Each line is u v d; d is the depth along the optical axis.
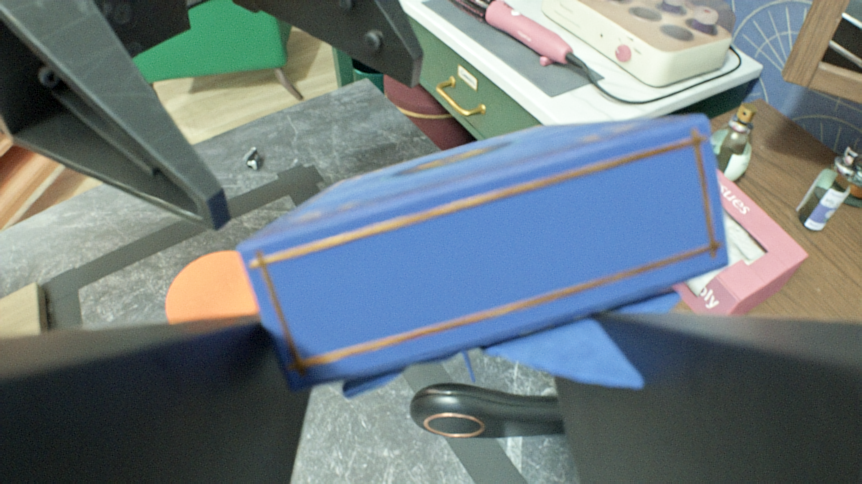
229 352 0.056
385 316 0.066
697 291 0.445
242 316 0.075
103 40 0.093
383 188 0.084
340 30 0.157
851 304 0.466
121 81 0.094
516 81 0.652
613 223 0.065
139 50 0.159
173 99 2.084
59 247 0.445
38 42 0.084
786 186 0.588
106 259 0.433
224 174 0.505
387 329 0.067
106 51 0.093
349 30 0.155
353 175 0.498
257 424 0.064
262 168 0.509
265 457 0.066
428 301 0.066
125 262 0.431
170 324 0.059
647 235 0.065
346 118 0.561
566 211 0.064
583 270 0.066
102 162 0.115
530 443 0.323
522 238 0.065
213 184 0.104
